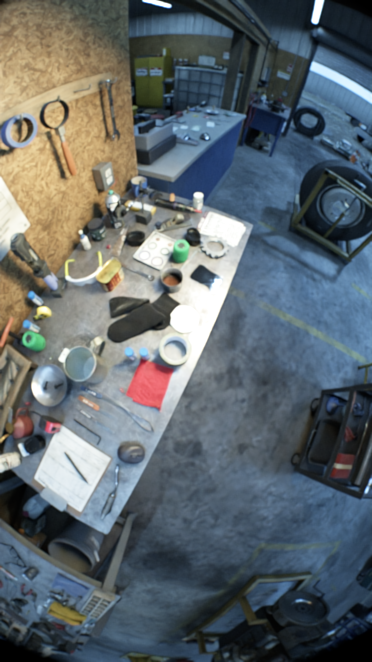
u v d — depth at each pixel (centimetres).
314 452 121.0
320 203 186.0
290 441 139.8
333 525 102.3
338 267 205.7
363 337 175.4
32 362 64.3
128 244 86.4
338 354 167.5
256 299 182.2
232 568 92.1
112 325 73.1
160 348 66.8
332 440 123.8
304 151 334.0
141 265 83.4
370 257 221.6
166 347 72.4
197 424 144.2
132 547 100.9
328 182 152.5
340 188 151.2
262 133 344.6
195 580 86.2
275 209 230.5
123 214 69.8
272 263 198.1
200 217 94.9
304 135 395.4
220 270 84.4
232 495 123.7
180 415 146.0
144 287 80.0
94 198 80.5
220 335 169.0
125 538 80.8
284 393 154.1
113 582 40.0
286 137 357.8
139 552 99.1
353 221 171.5
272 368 161.2
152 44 207.0
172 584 83.3
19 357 61.5
